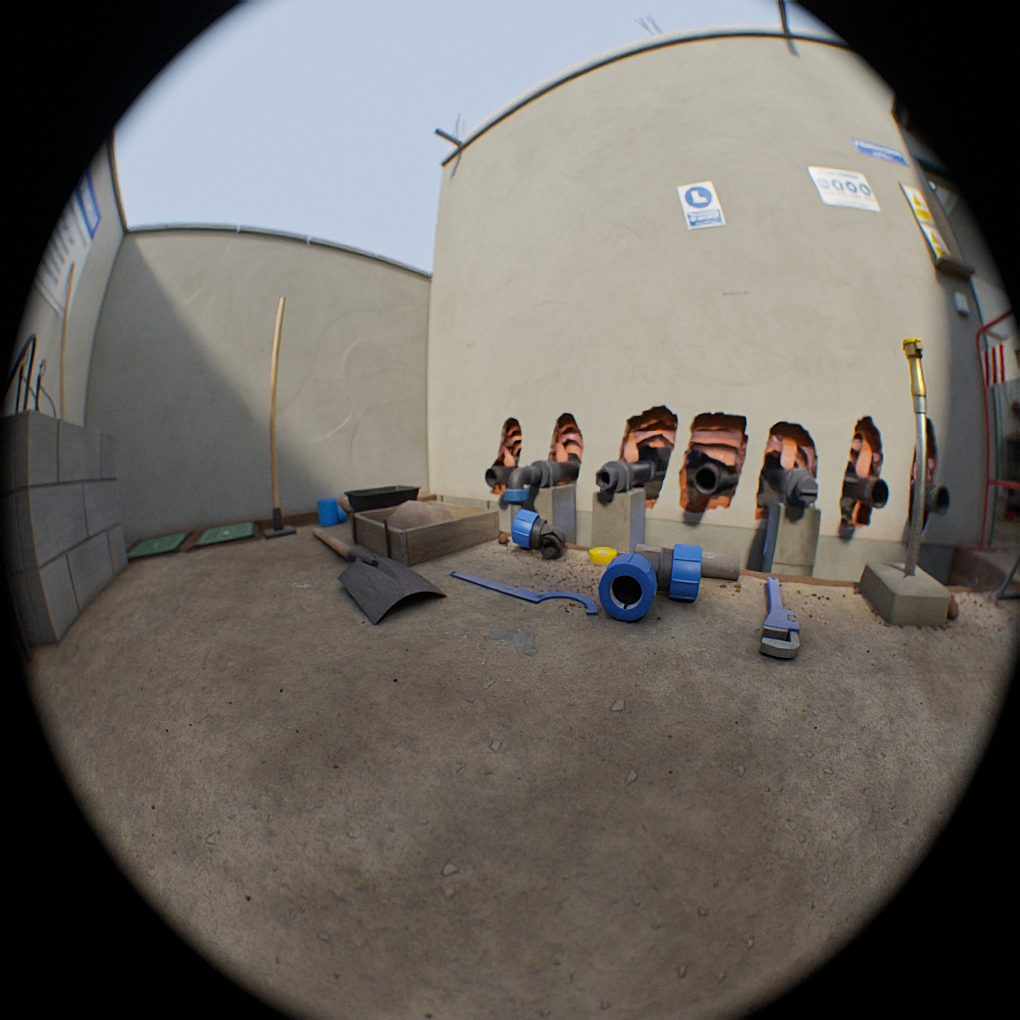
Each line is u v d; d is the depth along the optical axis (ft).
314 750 0.731
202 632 1.141
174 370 2.938
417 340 7.857
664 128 3.004
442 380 7.830
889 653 0.618
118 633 0.610
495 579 2.514
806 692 0.772
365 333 6.572
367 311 6.504
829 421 2.616
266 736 0.697
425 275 7.666
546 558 3.014
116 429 1.898
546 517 4.958
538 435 5.985
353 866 0.367
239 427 4.404
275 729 0.751
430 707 1.087
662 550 1.977
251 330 4.256
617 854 0.458
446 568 2.767
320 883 0.273
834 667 0.807
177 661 0.798
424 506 3.693
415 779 0.727
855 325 2.000
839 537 2.617
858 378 2.156
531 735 0.956
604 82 3.256
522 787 0.728
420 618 1.843
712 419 4.044
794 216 2.159
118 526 1.362
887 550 1.974
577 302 5.062
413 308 7.594
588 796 0.673
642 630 1.620
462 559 3.023
